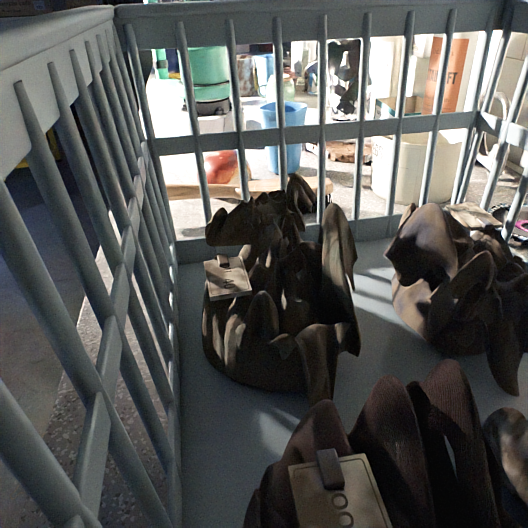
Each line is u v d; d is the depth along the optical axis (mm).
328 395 280
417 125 434
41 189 147
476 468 152
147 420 213
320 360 270
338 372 321
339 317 320
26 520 242
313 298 318
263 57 1128
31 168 143
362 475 156
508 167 670
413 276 331
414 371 319
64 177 3178
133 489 176
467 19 400
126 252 224
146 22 352
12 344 1674
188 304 395
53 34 170
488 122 428
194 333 362
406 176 544
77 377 137
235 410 294
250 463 261
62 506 107
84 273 164
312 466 159
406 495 161
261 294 289
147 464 268
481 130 441
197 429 283
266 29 372
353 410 292
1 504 1148
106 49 299
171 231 432
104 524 239
